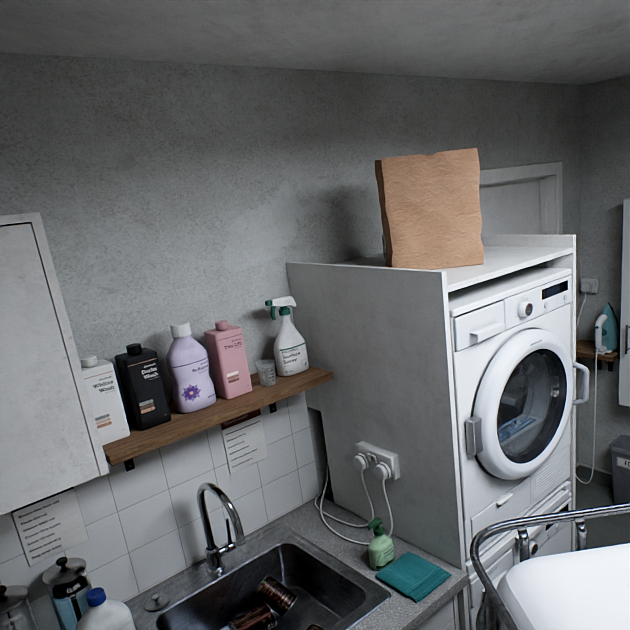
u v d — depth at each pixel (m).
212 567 1.655
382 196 1.644
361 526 1.795
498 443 1.532
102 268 1.414
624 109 2.687
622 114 2.700
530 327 1.642
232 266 1.657
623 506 1.372
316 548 1.720
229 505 1.467
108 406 1.336
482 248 1.575
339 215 1.898
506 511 1.699
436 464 1.528
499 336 1.539
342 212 1.905
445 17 1.301
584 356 2.956
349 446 1.802
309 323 1.775
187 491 1.664
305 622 1.641
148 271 1.493
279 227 1.746
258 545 1.766
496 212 2.616
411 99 2.043
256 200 1.678
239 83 1.589
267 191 1.699
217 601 1.633
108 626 1.258
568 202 2.888
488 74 2.184
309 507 1.948
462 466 1.511
